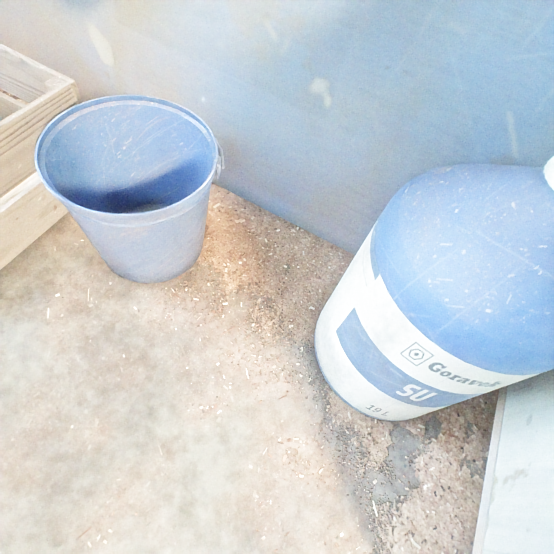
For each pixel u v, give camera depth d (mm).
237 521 528
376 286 420
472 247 341
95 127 604
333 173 662
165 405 591
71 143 582
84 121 584
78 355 609
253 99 624
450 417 652
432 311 356
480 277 336
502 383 401
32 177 708
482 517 479
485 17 403
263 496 548
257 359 652
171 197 769
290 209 790
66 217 740
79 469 530
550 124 449
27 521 493
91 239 584
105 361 611
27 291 651
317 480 570
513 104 452
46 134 535
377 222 449
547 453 432
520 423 500
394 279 385
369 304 443
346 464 588
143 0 581
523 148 484
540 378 507
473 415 661
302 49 522
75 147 592
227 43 569
